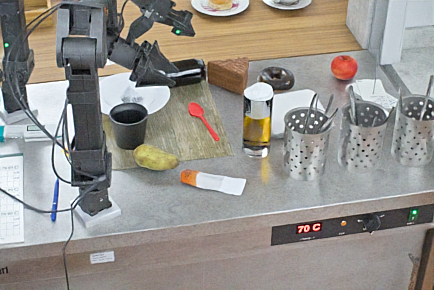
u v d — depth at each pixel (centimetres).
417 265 205.8
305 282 207.3
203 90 221.4
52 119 210.9
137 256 187.0
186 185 191.6
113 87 216.2
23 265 181.7
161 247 186.9
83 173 172.4
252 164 197.9
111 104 212.7
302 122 195.3
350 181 193.4
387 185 192.4
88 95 165.0
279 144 204.0
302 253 201.2
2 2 192.8
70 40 159.7
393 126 210.4
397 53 231.8
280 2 258.6
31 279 184.5
